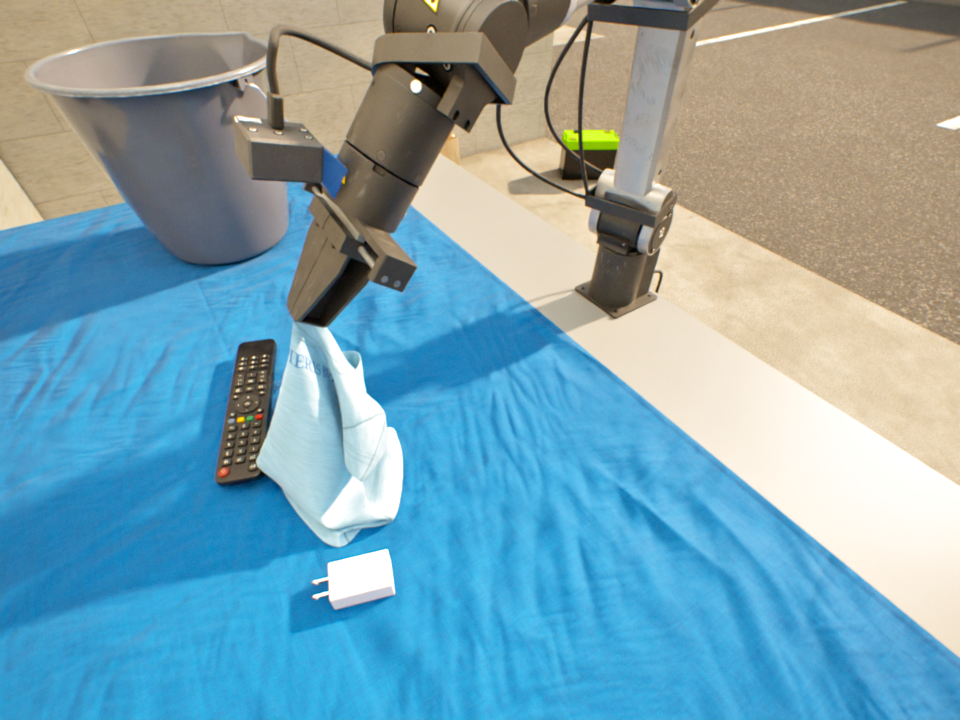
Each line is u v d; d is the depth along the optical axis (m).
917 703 0.373
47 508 0.493
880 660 0.393
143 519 0.484
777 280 2.092
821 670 0.388
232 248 0.775
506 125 3.080
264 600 0.428
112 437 0.556
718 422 0.566
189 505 0.494
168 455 0.537
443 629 0.410
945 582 0.437
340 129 2.567
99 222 0.908
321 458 0.435
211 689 0.382
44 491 0.507
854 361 1.739
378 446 0.447
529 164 2.972
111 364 0.640
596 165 2.750
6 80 1.841
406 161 0.309
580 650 0.398
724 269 2.155
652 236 0.615
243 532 0.473
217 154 0.664
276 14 2.137
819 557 0.452
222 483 0.489
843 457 0.531
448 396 0.596
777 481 0.510
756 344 1.806
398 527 0.475
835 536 0.467
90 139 0.632
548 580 0.438
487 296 0.739
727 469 0.519
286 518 0.483
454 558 0.453
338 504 0.473
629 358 0.643
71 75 0.698
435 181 1.028
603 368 0.628
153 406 0.588
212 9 2.019
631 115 0.544
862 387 1.650
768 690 0.378
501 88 0.300
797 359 1.749
